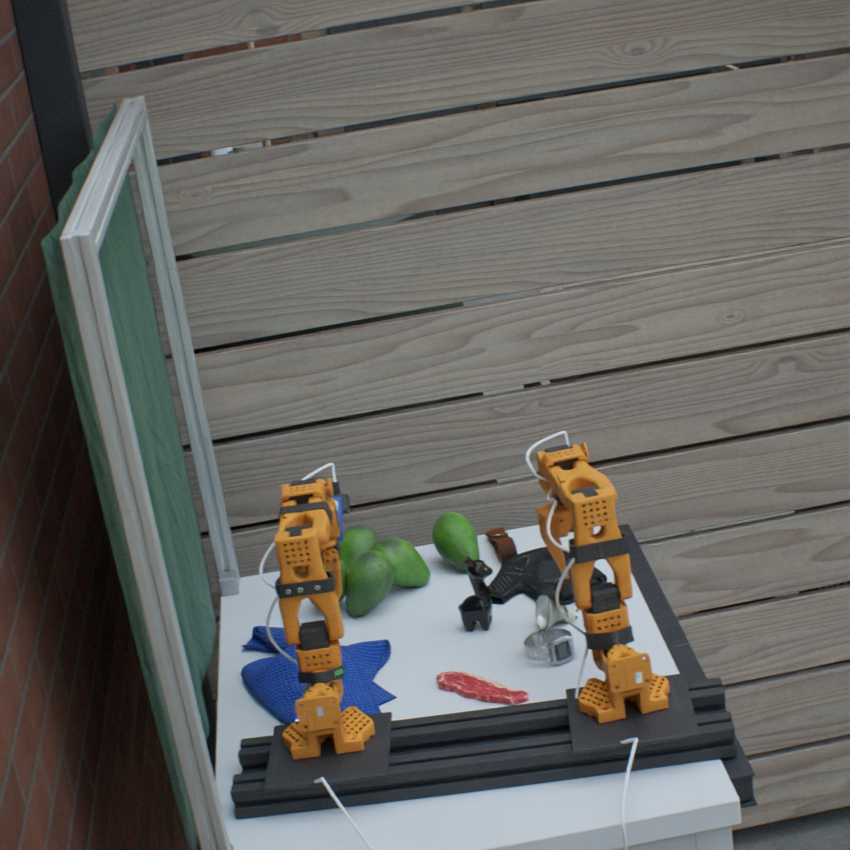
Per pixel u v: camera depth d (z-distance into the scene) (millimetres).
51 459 2164
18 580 1829
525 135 2632
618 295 2732
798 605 2947
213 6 2522
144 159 2474
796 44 2624
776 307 2764
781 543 2904
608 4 2577
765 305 2761
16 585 1813
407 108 2601
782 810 3084
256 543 2811
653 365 2795
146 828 2374
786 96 2650
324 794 2067
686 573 2905
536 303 2723
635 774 2037
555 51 2594
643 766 2040
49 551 2039
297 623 2124
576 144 2645
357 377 2735
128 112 2382
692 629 2941
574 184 2665
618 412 2797
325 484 2243
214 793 1890
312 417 2749
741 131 2662
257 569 2826
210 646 2489
